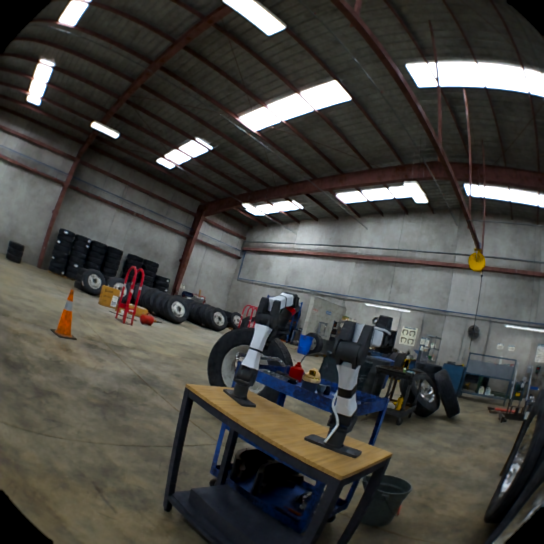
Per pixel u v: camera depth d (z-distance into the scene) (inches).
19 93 346.10
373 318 614.79
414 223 624.20
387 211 666.54
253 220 908.76
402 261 613.49
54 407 70.22
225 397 51.35
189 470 70.27
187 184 717.21
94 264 605.83
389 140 429.17
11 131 421.94
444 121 340.71
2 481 19.65
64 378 96.21
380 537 49.60
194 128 498.56
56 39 237.41
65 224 581.41
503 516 31.78
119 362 151.85
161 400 119.62
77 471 46.48
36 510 21.69
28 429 49.57
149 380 141.32
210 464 77.81
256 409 49.17
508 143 309.09
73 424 67.14
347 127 425.79
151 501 49.17
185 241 818.08
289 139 488.98
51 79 336.77
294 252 807.73
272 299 58.14
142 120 483.38
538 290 415.99
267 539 36.56
